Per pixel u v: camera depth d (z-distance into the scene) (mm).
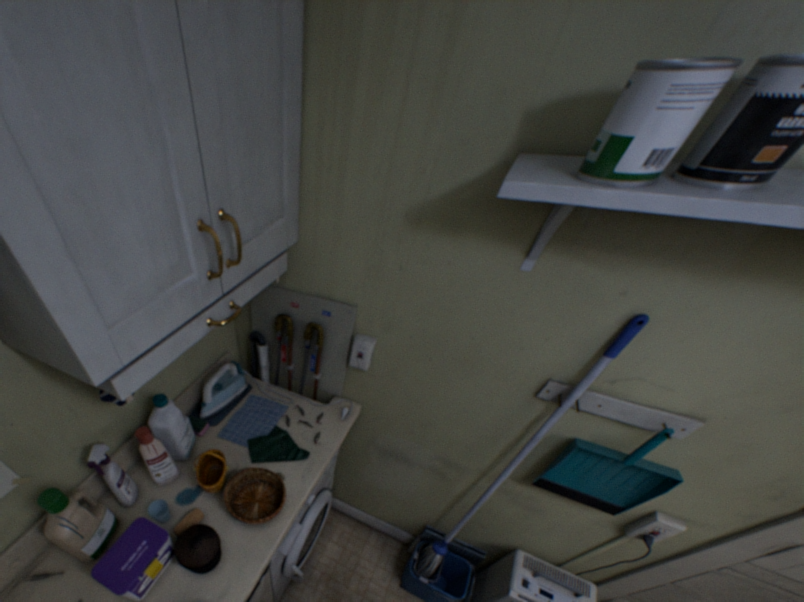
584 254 687
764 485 802
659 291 667
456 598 1464
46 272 445
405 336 1022
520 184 512
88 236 474
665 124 421
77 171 431
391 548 1878
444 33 585
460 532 1565
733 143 427
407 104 670
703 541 978
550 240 699
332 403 1324
